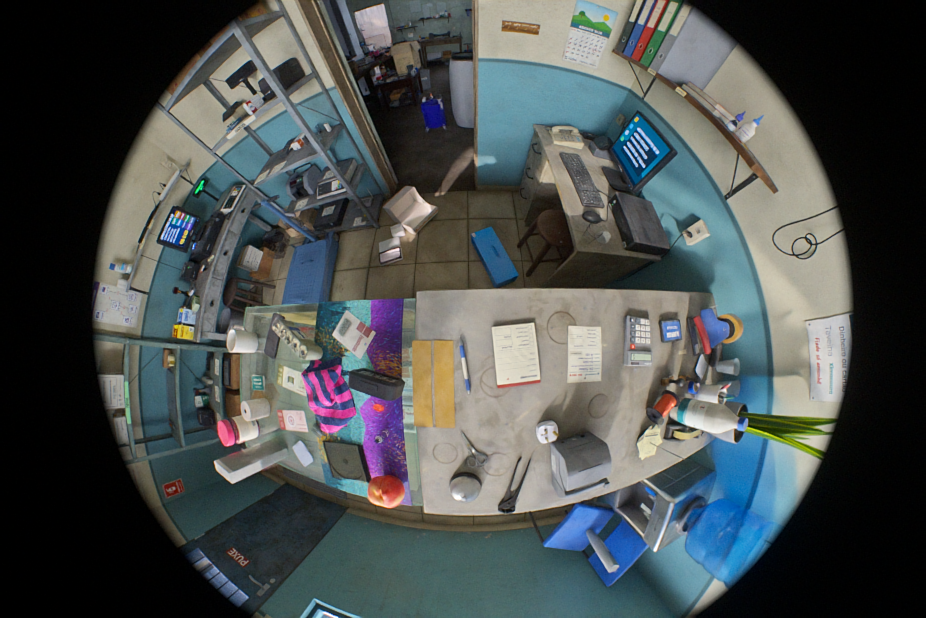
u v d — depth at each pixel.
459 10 1.452
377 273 1.506
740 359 0.326
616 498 0.548
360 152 1.082
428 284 1.476
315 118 0.700
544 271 1.486
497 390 0.422
